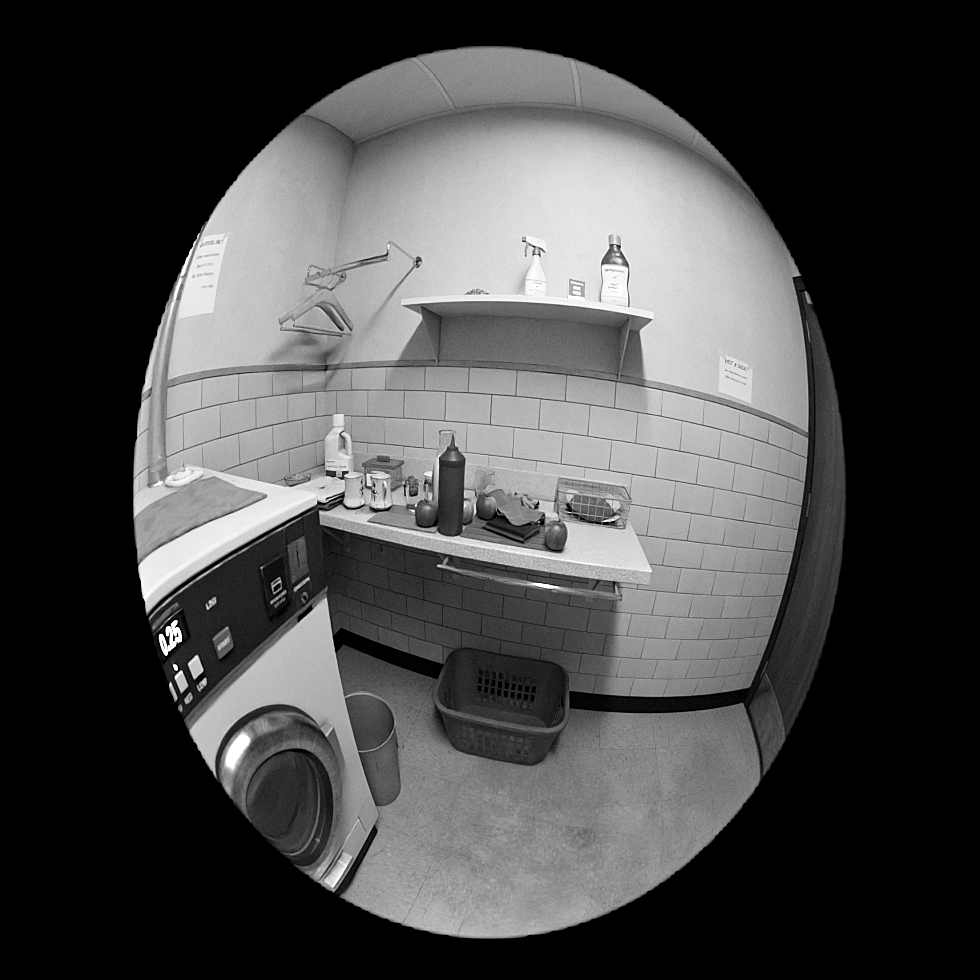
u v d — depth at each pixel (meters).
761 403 1.045
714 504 1.189
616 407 1.228
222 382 0.862
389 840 0.821
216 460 0.883
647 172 0.963
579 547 0.956
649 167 0.951
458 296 1.059
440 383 1.375
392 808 0.964
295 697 0.501
